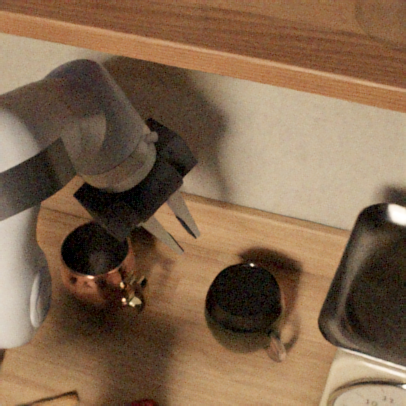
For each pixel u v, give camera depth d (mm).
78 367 1067
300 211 1100
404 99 600
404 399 870
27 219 563
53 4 666
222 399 1035
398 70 608
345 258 889
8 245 557
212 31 639
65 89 672
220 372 1059
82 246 1125
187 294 1137
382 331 847
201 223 1149
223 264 1168
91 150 683
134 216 853
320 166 1033
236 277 1049
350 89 609
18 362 1072
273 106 989
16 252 562
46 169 567
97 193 846
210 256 1177
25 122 566
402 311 862
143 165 823
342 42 629
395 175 1004
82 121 662
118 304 1090
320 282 1145
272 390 1041
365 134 975
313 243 1107
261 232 1124
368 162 1004
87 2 666
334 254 1109
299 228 1097
